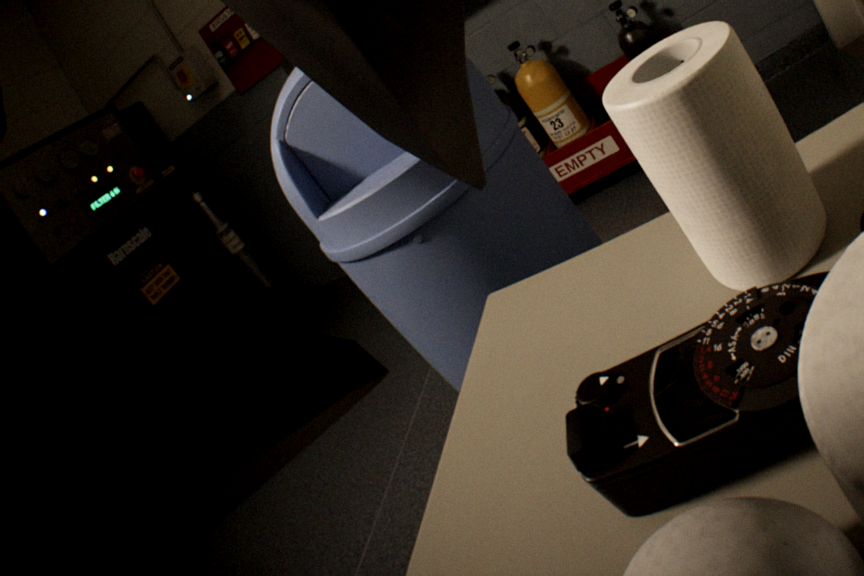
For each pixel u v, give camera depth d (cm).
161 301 184.7
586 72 226.9
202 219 239.3
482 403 17.5
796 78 205.3
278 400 6.1
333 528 113.9
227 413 5.3
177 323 6.6
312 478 138.9
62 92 254.3
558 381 16.6
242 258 244.4
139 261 185.8
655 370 12.4
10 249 149.2
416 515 108.5
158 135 254.0
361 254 85.7
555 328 19.5
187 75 237.2
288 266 272.9
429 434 137.3
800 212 14.8
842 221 15.6
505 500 12.8
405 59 5.1
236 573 106.4
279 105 92.2
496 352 20.0
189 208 248.7
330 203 92.4
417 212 84.2
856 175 17.0
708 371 11.1
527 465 13.7
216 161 260.6
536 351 18.8
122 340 5.5
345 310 252.5
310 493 132.0
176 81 239.3
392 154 94.5
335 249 89.7
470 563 11.0
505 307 22.7
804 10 210.9
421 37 5.2
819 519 6.2
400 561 95.5
